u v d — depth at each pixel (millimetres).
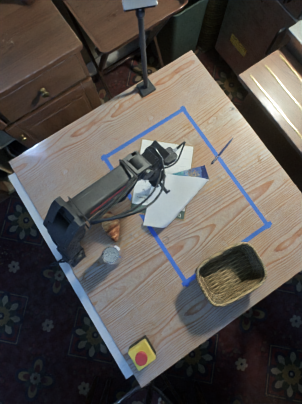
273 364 1653
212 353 1665
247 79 1080
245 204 997
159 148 746
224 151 1032
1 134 1326
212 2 1612
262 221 986
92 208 595
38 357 1667
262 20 1391
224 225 984
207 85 1080
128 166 674
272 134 1508
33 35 1035
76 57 1076
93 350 1672
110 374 1648
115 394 1629
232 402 1618
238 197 1001
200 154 1031
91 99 1378
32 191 1010
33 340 1684
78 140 1043
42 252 1777
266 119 1475
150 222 972
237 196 1002
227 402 1618
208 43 1963
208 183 1011
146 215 985
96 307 938
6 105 1071
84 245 975
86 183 1014
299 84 1075
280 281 949
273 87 1073
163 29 1636
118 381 1642
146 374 900
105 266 961
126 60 1851
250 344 1673
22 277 1750
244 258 957
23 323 1702
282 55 1098
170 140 1041
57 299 1725
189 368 1652
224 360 1658
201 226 984
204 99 1070
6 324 1701
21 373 1652
